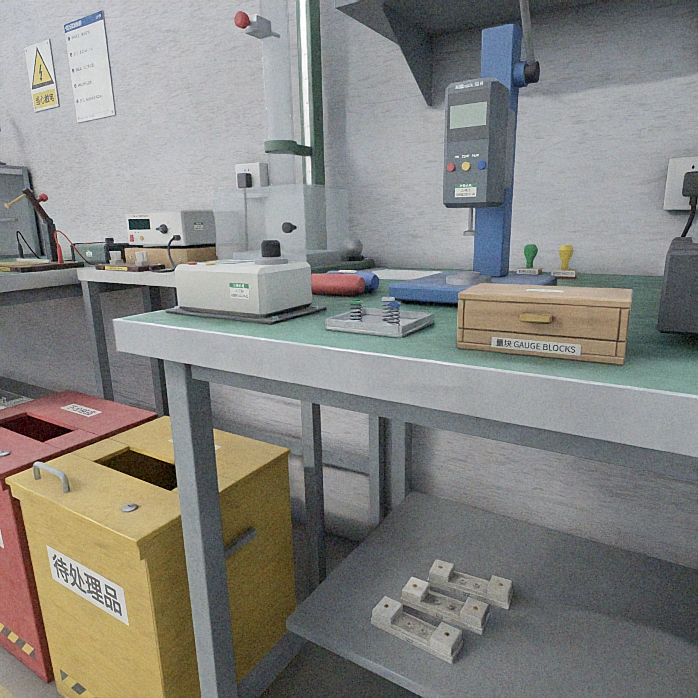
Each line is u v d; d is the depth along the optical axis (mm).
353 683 1051
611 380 362
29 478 913
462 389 408
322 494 1131
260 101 1350
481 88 622
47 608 978
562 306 408
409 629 858
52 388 2258
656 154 925
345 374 466
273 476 980
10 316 2316
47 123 1858
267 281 591
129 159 1668
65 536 872
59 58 1743
